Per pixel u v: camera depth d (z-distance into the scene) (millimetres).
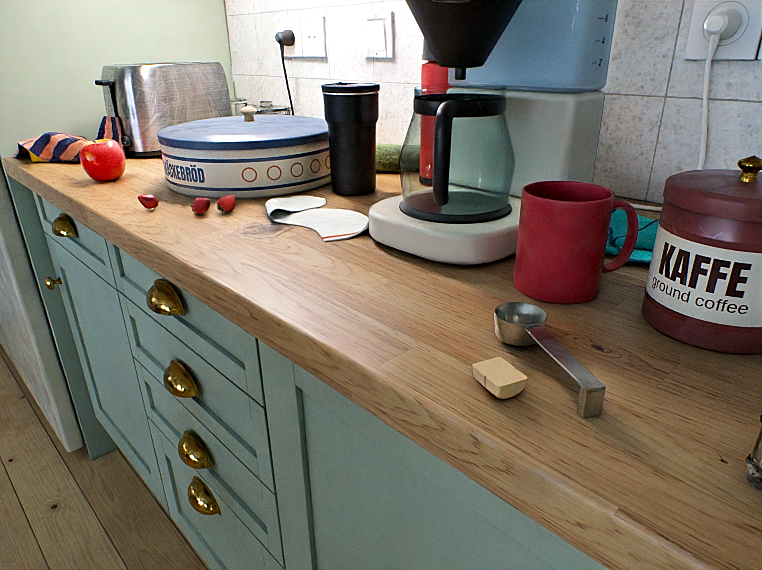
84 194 909
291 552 740
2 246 1323
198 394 828
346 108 807
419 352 429
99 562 1296
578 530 300
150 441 1155
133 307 953
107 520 1411
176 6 1412
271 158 849
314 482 641
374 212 650
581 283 494
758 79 675
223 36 1519
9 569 1282
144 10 1363
